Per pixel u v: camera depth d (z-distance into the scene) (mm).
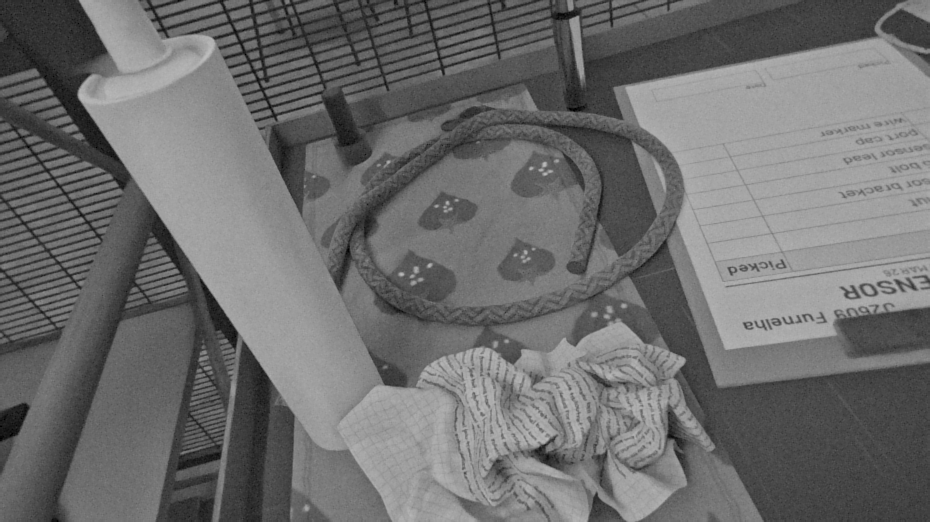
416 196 513
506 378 319
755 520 278
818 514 275
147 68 219
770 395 321
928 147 422
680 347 354
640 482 285
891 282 350
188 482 1148
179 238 254
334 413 329
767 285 367
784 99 497
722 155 463
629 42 615
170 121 217
